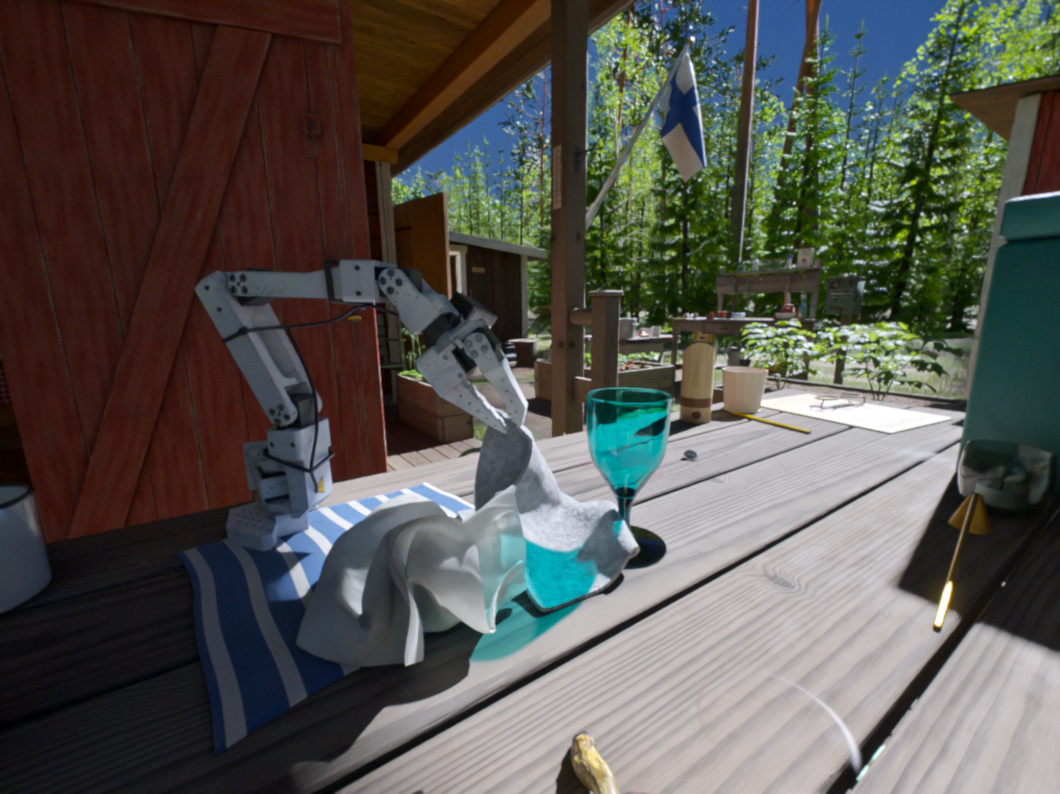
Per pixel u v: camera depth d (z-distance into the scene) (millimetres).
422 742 245
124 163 1172
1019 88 2624
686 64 2461
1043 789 210
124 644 308
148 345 1245
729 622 323
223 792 213
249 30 1191
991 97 2776
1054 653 291
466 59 2658
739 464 645
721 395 3158
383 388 4682
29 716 257
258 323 433
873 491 547
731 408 962
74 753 232
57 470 1245
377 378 1477
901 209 16530
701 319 5542
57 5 1079
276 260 1324
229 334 399
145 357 1248
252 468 474
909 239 15882
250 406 1371
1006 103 2852
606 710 254
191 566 398
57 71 1099
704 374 846
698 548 422
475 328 389
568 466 645
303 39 1242
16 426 4020
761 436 780
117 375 1235
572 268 2172
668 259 12225
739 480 585
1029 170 2713
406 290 375
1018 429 549
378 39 2637
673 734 239
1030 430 541
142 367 1250
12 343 1165
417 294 374
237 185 1259
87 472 1253
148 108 1167
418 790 213
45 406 1211
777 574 380
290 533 453
